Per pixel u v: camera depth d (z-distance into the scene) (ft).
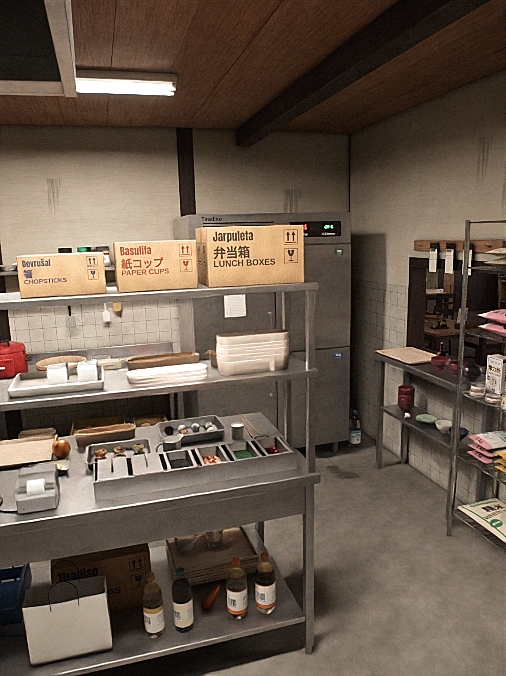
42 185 12.135
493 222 8.491
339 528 9.938
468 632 7.142
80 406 13.395
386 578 8.407
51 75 1.446
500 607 7.600
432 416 11.047
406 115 11.482
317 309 12.193
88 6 5.915
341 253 12.093
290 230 5.649
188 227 10.997
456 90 9.818
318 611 7.708
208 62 8.057
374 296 13.591
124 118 11.553
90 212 12.567
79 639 6.061
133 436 7.562
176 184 13.028
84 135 12.187
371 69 7.288
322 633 7.260
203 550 7.848
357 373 14.904
